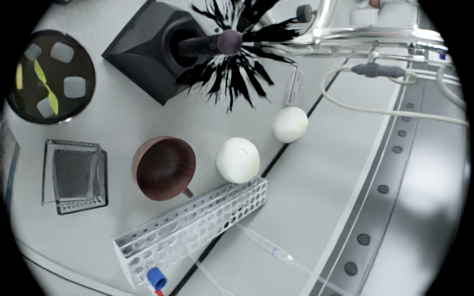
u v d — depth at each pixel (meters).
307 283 0.431
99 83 0.286
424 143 0.548
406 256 0.391
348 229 0.479
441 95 0.634
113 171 0.336
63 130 0.266
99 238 0.343
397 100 0.698
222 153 0.456
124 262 0.312
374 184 0.529
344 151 0.640
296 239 0.512
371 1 1.061
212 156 0.497
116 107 0.313
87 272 0.338
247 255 0.527
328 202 0.548
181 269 0.523
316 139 0.716
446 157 0.491
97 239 0.341
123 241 0.368
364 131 0.664
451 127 0.540
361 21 0.890
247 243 0.550
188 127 0.424
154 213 0.418
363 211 0.494
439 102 0.619
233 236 0.578
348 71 0.926
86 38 0.255
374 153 0.590
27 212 0.250
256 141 0.615
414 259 0.379
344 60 0.993
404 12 1.204
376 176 0.542
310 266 0.458
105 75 0.288
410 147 0.563
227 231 0.595
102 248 0.351
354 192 0.534
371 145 0.618
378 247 0.431
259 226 0.571
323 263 0.448
